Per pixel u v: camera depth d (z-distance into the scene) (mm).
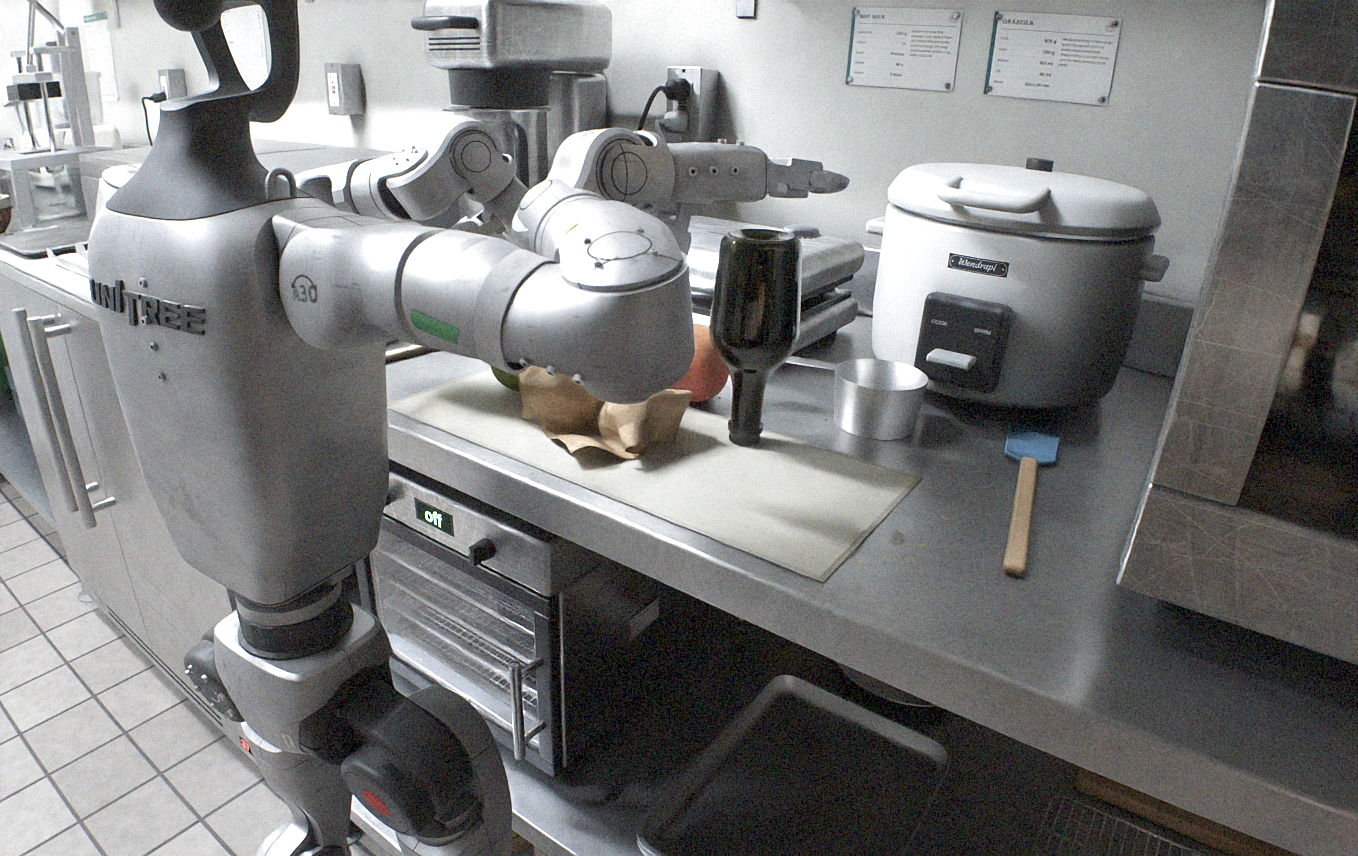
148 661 1704
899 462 701
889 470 683
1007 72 960
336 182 718
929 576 542
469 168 689
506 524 824
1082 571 551
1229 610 439
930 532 594
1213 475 424
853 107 1091
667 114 1170
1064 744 439
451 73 1066
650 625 1009
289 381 501
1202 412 418
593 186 498
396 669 1069
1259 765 385
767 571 541
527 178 1062
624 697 1005
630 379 388
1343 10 321
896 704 1071
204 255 460
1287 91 348
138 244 486
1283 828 375
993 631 489
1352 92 332
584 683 917
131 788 1387
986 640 481
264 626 629
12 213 1781
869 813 892
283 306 472
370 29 1610
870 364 794
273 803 1389
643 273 371
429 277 409
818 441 735
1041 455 706
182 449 542
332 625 654
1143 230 703
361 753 640
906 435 748
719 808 895
